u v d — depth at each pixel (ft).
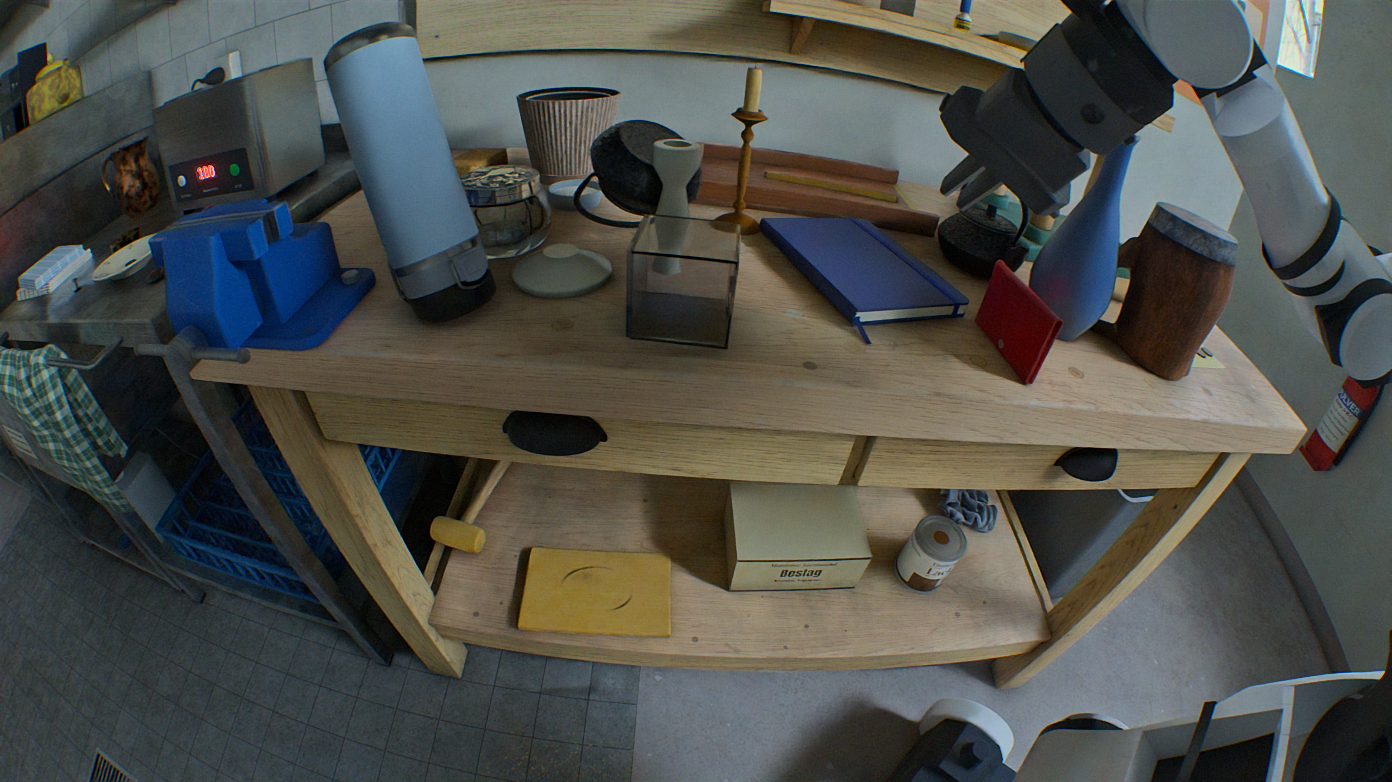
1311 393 3.767
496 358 1.291
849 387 1.307
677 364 1.321
